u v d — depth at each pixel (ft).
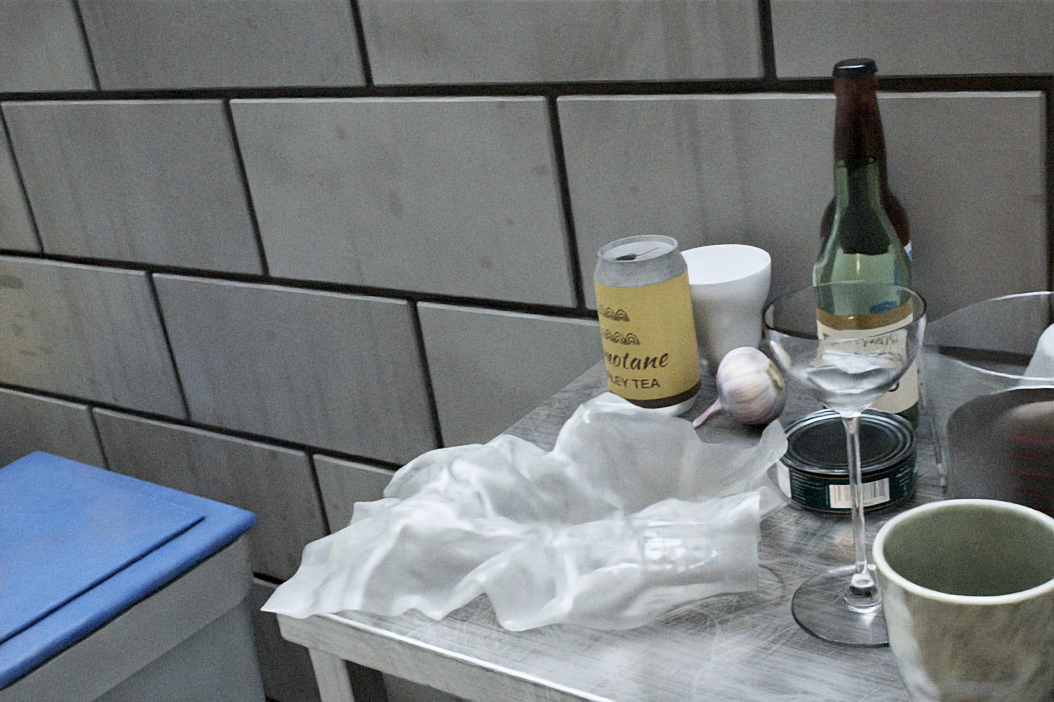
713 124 3.345
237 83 4.312
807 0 3.074
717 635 2.303
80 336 5.453
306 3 3.998
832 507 2.588
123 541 4.627
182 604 4.588
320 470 4.854
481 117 3.774
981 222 3.037
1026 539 1.981
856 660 2.180
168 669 4.586
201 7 4.273
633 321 3.012
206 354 4.989
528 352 4.020
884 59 3.022
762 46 3.201
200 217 4.693
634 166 3.533
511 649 2.358
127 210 4.929
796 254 3.350
